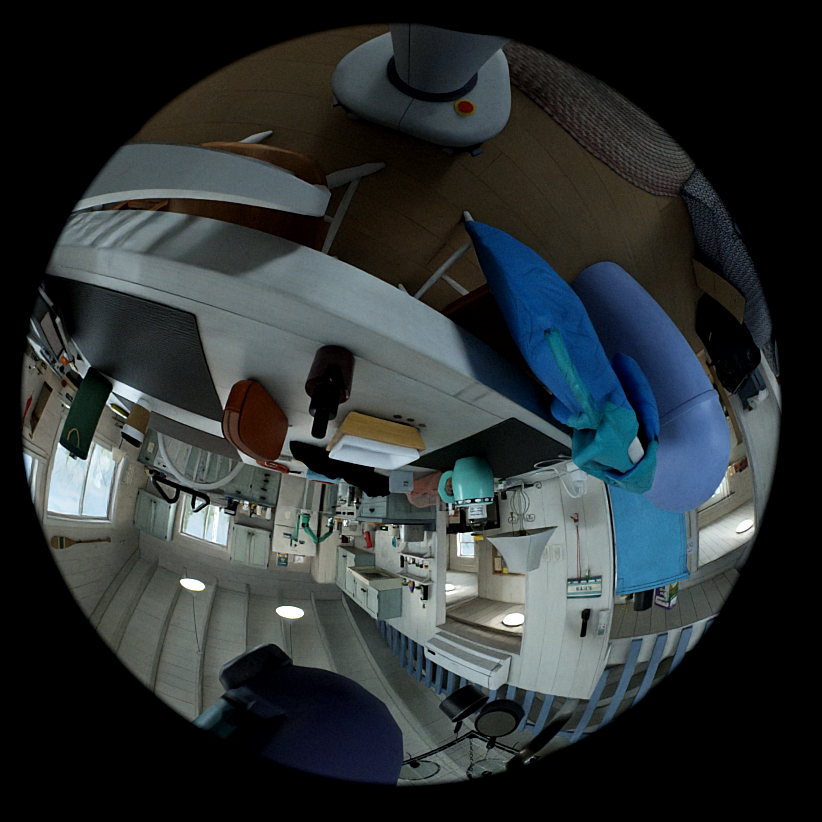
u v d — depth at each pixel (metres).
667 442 0.315
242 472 3.001
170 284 0.098
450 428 0.325
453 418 0.295
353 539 3.219
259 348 0.178
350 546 3.342
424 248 0.710
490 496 0.394
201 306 0.126
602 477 0.323
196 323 0.139
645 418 0.159
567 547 0.906
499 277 0.196
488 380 0.235
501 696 1.010
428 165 0.426
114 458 1.119
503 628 1.238
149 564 1.399
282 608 1.645
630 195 0.258
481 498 0.385
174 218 0.085
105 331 0.100
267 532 2.991
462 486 0.409
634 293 0.454
